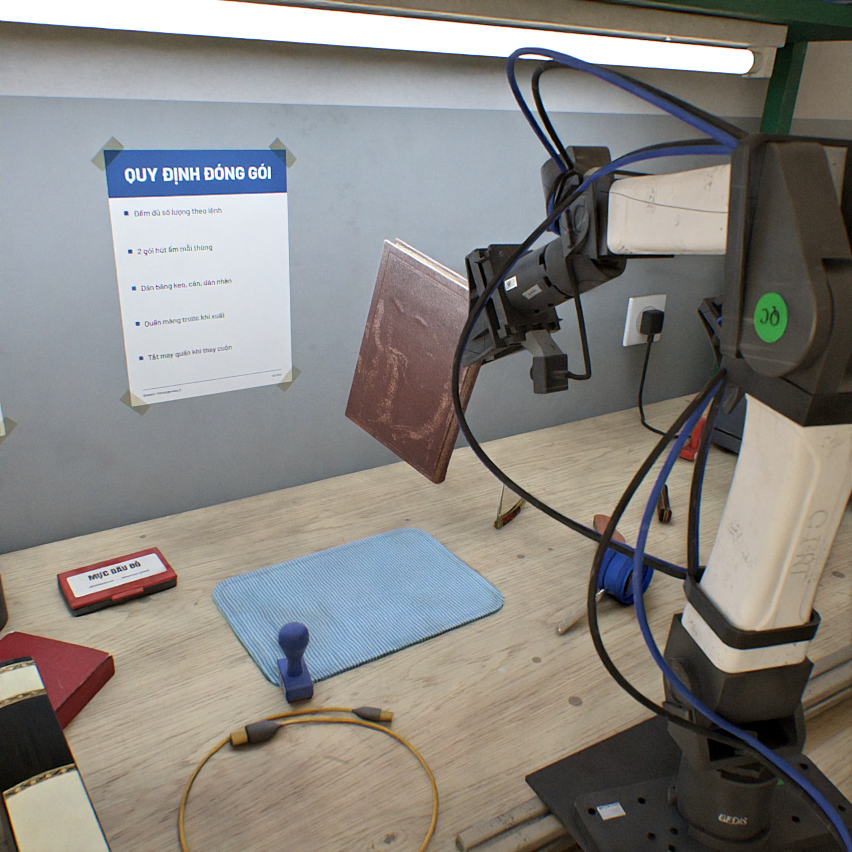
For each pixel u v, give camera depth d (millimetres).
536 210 1183
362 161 1007
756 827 535
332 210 1009
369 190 1027
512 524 1030
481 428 1280
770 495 457
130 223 885
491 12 781
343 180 1003
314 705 714
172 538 968
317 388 1090
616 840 541
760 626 486
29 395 893
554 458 1224
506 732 692
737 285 433
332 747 669
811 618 511
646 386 1464
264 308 1006
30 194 823
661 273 1378
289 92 928
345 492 1095
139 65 835
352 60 955
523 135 1124
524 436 1299
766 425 451
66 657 723
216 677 743
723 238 482
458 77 1038
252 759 654
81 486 962
